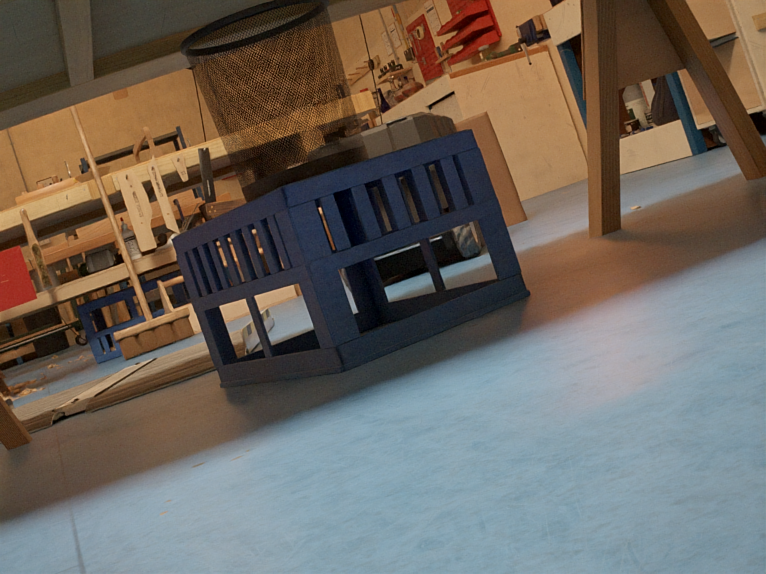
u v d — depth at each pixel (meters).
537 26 6.057
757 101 4.687
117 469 1.392
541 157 7.685
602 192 2.413
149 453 1.441
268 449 1.166
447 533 0.657
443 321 1.686
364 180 1.651
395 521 0.723
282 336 2.705
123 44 2.118
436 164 1.838
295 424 1.273
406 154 1.687
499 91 7.624
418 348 1.579
